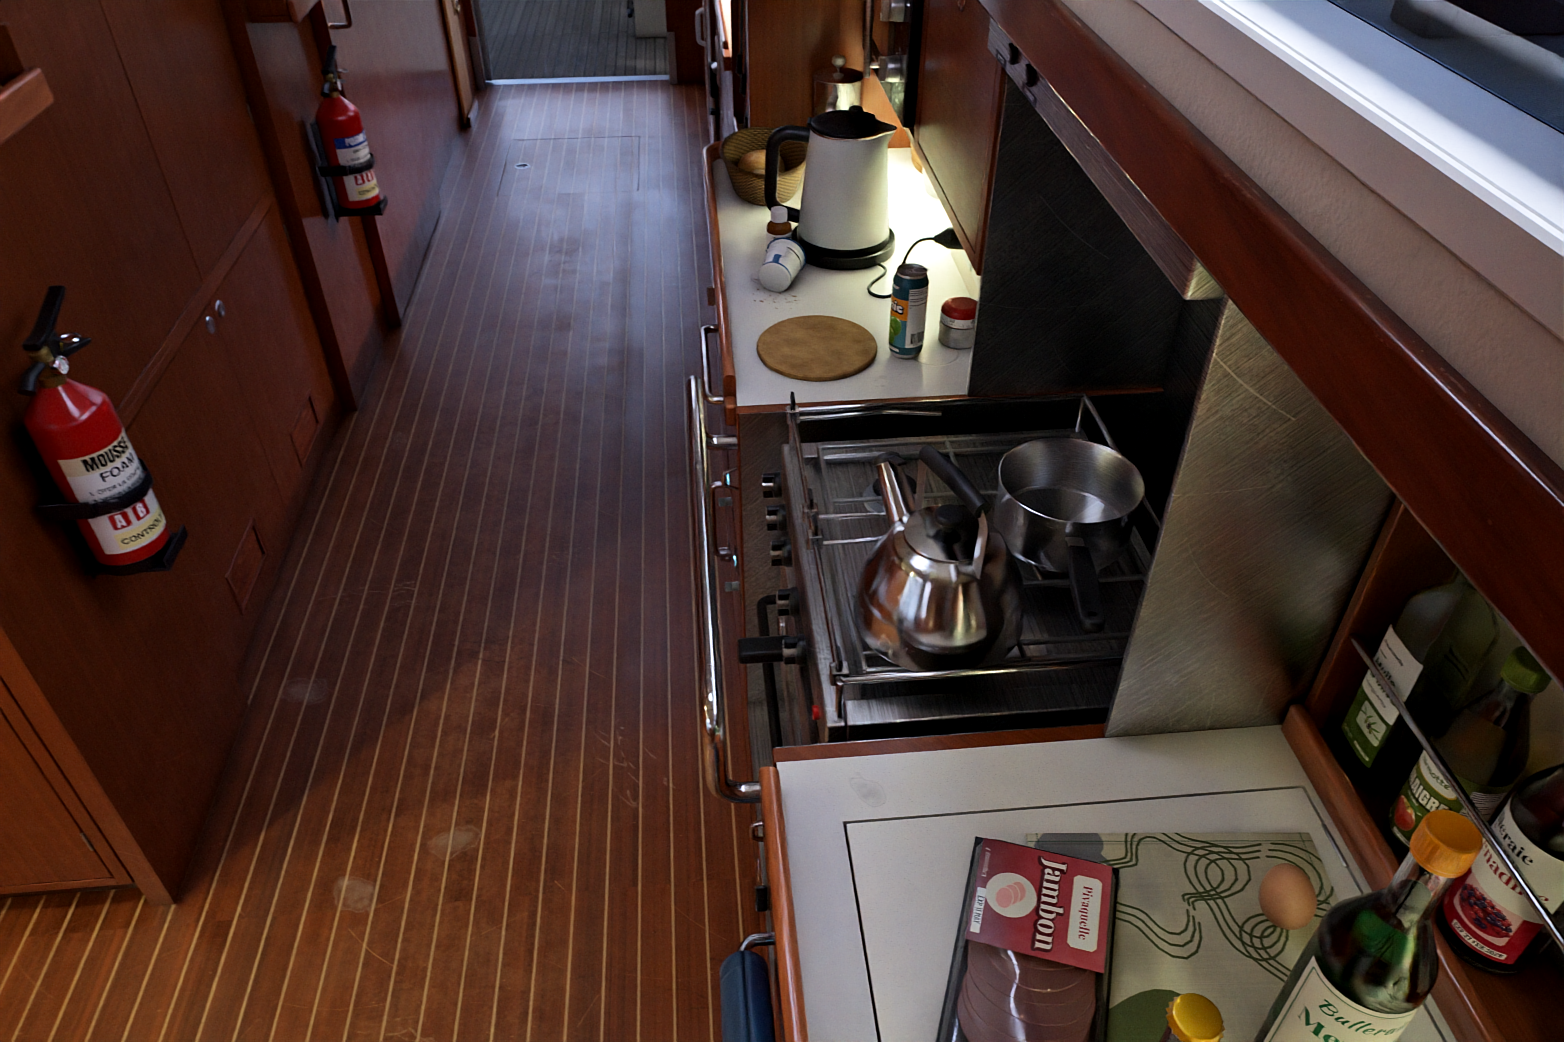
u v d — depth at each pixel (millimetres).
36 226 1711
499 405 3163
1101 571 1326
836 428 1551
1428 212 488
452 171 4499
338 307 3024
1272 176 629
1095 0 878
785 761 1058
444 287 3720
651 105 5110
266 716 2268
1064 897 918
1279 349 610
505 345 3424
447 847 2027
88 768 1699
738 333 1690
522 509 2795
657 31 5916
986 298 1456
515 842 2035
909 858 975
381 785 2134
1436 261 495
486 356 3373
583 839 2040
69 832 1789
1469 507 466
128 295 1978
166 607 1968
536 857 2010
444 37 4614
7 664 1550
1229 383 826
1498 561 450
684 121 4948
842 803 1020
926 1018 864
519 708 2285
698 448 1338
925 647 1116
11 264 1577
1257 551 939
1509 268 442
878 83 2199
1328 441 870
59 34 1806
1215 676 1037
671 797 2113
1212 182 676
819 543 1256
